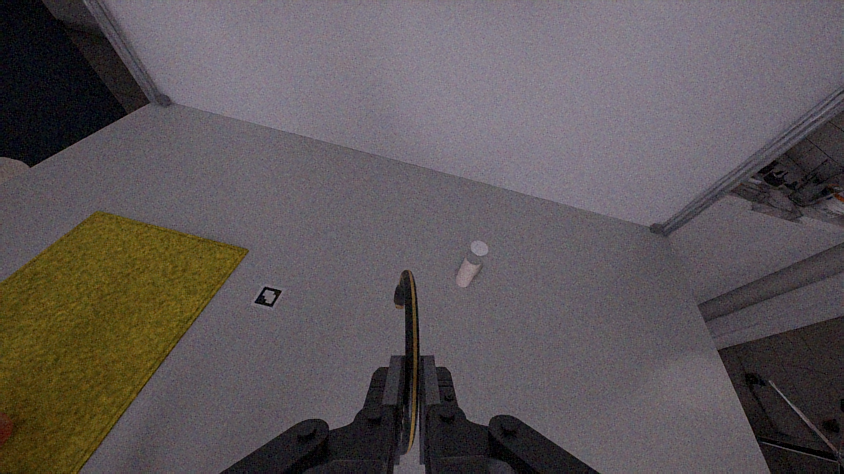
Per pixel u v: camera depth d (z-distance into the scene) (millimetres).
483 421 516
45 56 1101
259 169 814
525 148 821
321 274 643
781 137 651
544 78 665
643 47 581
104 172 713
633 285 786
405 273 154
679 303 774
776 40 530
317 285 625
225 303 567
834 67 542
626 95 659
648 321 718
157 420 437
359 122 860
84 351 472
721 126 670
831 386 1538
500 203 904
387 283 658
